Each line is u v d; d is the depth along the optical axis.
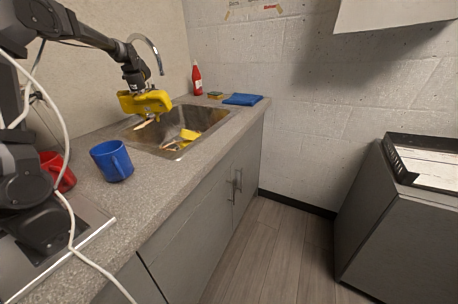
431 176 0.666
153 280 0.512
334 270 1.062
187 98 1.168
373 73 0.816
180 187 0.450
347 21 0.669
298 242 1.213
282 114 1.113
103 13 0.736
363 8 0.638
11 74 0.270
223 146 0.614
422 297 0.766
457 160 0.737
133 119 0.880
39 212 0.281
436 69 0.734
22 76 0.587
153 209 0.394
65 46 0.656
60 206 0.331
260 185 1.525
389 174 0.699
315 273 1.054
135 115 0.925
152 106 0.650
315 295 0.969
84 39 0.403
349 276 0.911
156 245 0.469
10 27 0.264
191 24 1.105
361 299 0.955
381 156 0.808
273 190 1.481
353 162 1.053
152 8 0.913
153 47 0.684
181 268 0.622
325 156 1.116
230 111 0.913
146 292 0.478
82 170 0.535
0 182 0.247
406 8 0.600
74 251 0.301
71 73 0.684
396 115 0.854
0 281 0.283
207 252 0.810
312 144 1.117
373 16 0.636
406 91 0.799
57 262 0.298
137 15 0.854
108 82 0.801
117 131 0.765
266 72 1.032
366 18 0.645
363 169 0.987
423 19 0.596
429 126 0.824
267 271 1.072
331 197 1.246
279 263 1.106
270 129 1.207
